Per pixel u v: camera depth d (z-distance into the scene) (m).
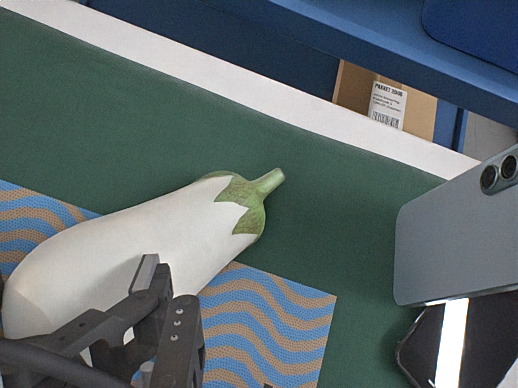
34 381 0.172
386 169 0.396
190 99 0.376
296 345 0.342
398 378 0.352
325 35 0.465
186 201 0.299
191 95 0.377
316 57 1.103
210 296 0.338
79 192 0.339
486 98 0.482
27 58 0.357
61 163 0.342
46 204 0.331
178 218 0.289
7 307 0.251
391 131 0.410
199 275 0.290
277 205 0.368
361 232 0.377
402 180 0.397
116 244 0.263
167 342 0.189
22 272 0.254
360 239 0.375
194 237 0.288
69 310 0.242
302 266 0.360
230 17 1.082
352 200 0.382
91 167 0.346
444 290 0.308
